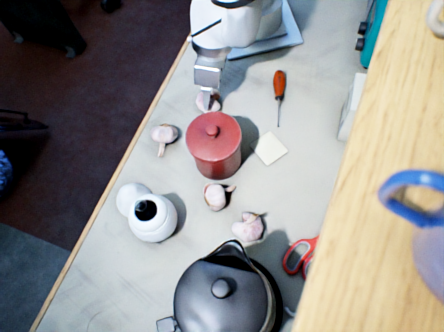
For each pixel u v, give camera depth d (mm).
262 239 688
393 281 231
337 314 226
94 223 729
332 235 246
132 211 634
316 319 226
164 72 1997
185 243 697
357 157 268
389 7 323
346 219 250
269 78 836
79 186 1759
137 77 1998
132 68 2027
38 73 2069
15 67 2101
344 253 241
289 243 681
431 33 307
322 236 248
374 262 237
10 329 1517
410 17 316
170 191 743
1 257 1647
